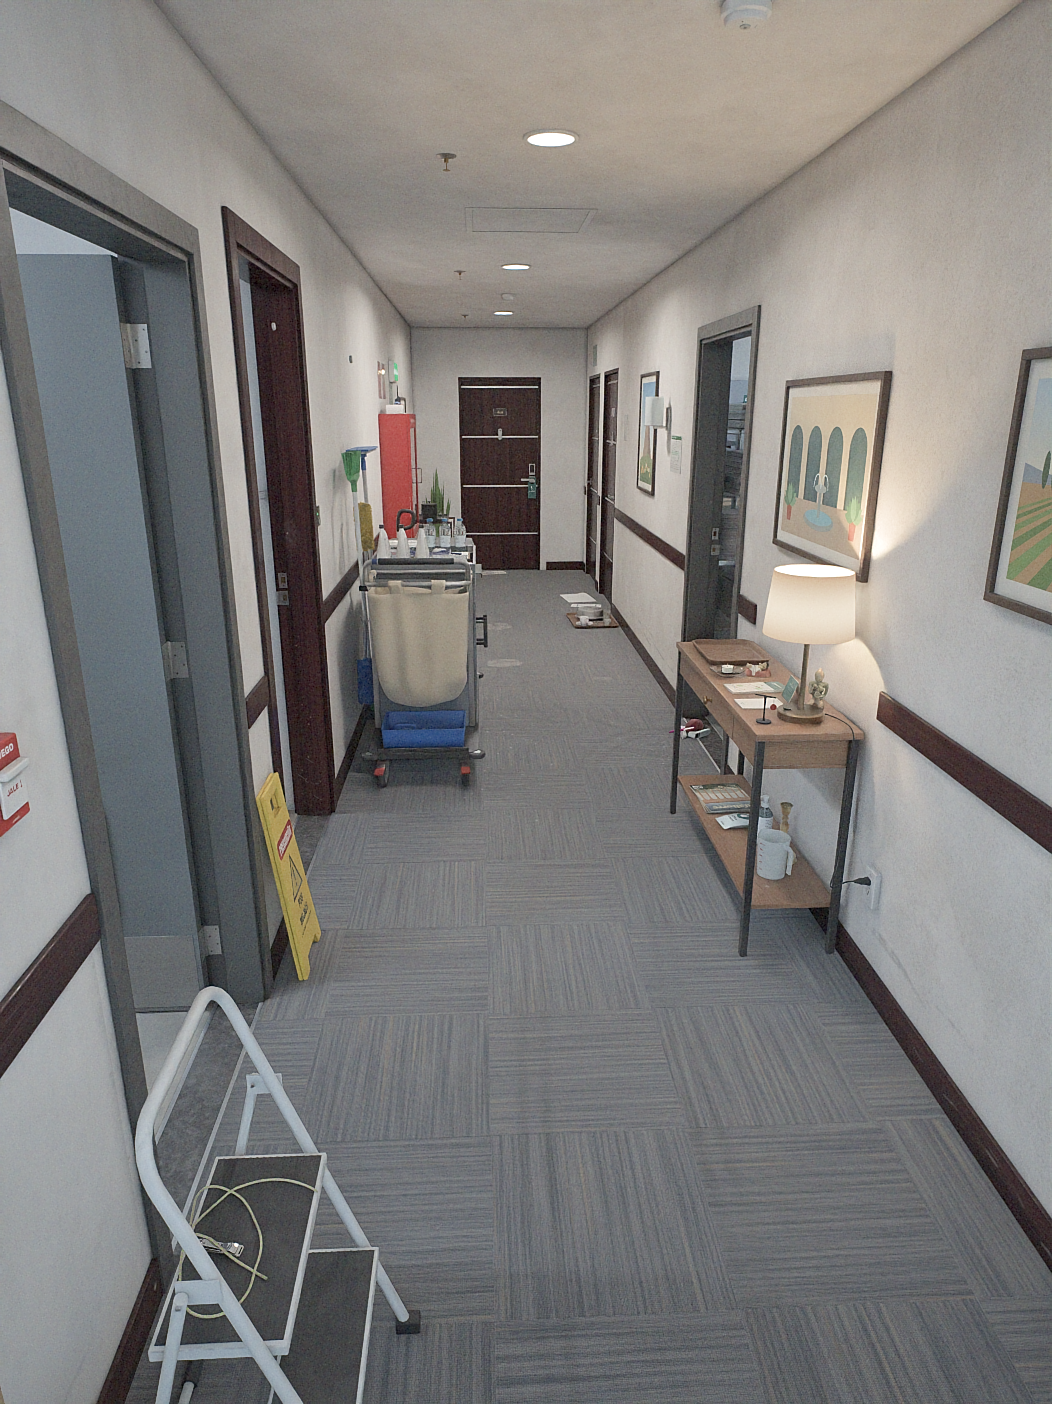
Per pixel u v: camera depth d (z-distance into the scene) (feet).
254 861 8.931
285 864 9.553
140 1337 5.839
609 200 12.801
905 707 8.525
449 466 33.469
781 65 7.804
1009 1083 6.964
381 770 14.385
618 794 14.440
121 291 7.265
